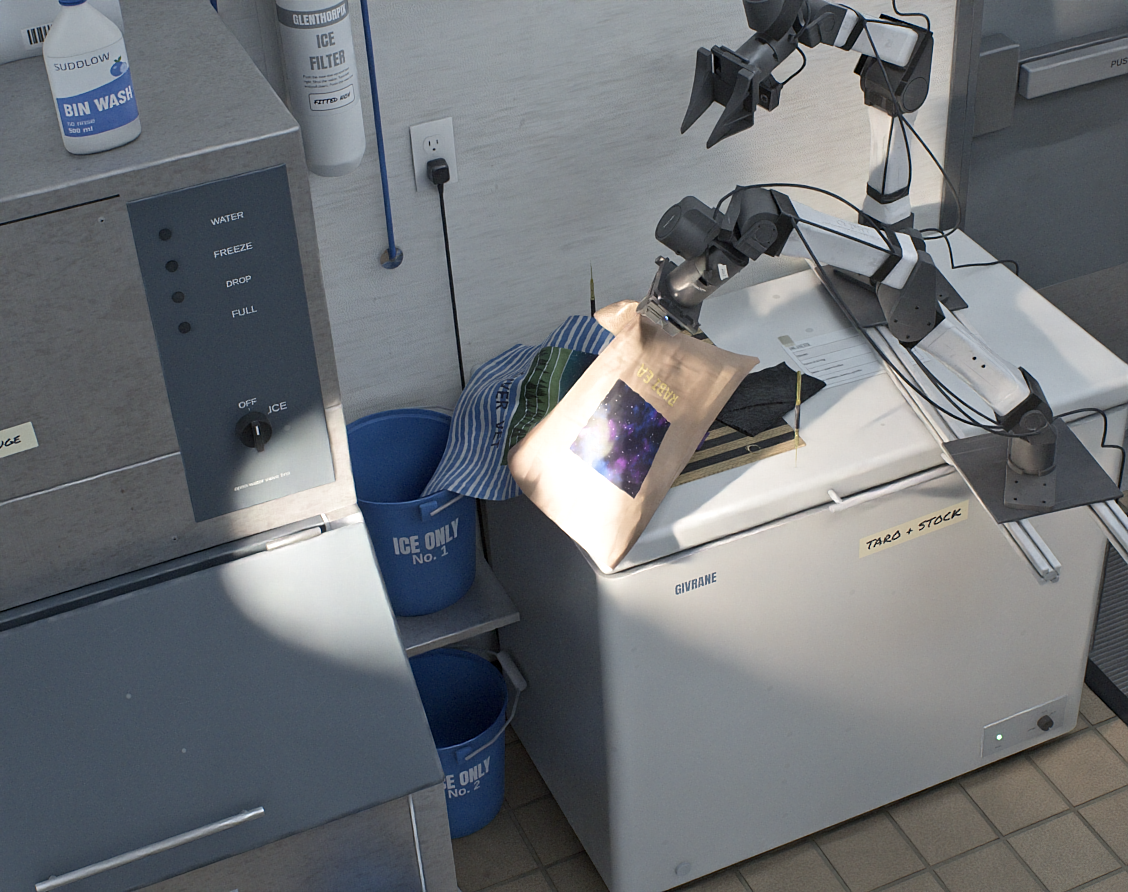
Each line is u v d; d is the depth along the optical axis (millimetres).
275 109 2125
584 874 3267
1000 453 2736
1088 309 3890
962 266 3155
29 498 2207
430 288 3044
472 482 2901
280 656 2326
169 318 2149
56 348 2114
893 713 3161
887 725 3172
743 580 2822
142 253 2090
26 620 2282
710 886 3231
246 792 2297
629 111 3017
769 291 3189
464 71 2852
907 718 3185
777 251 2414
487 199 2996
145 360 2170
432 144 2892
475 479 2905
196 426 2245
